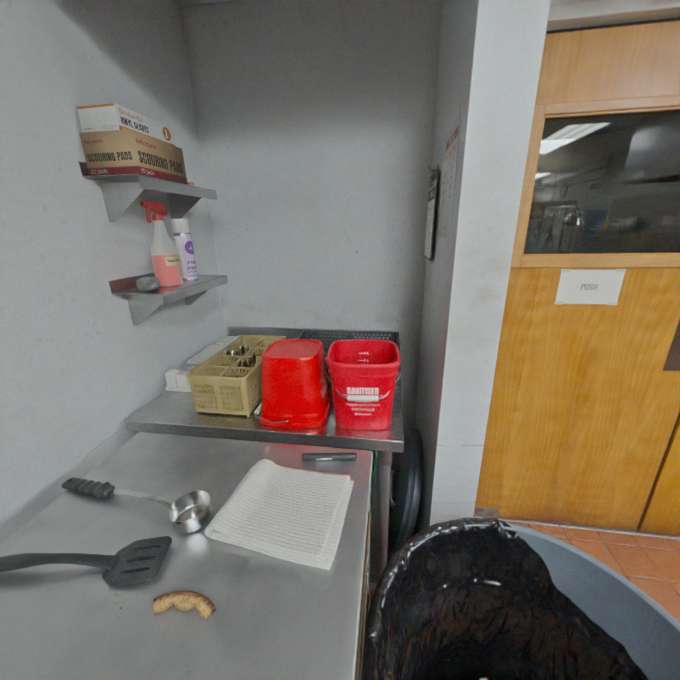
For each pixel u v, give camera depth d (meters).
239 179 1.558
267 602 0.494
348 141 1.437
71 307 0.938
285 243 1.623
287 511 0.633
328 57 1.349
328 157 1.470
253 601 0.495
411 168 1.435
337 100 1.393
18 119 0.792
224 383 1.054
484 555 0.773
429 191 1.325
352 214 1.533
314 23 1.319
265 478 0.711
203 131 1.513
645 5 1.003
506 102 0.723
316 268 1.641
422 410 1.472
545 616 0.745
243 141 1.501
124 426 1.142
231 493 0.699
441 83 1.192
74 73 0.927
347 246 1.583
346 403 0.977
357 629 0.460
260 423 1.055
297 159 1.491
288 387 0.995
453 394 0.967
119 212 1.037
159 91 1.261
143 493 0.666
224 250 1.682
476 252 0.832
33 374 0.843
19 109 0.794
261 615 0.477
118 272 1.096
